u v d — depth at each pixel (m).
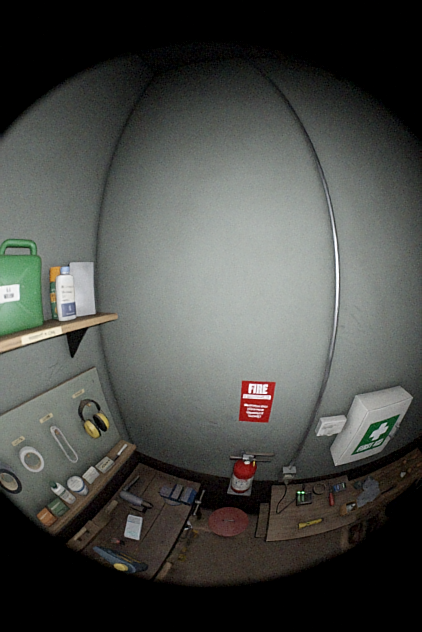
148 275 0.588
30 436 0.229
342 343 0.448
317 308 0.459
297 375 0.503
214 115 0.404
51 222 0.383
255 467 0.521
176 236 0.540
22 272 0.243
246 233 0.482
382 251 0.355
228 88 0.325
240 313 0.524
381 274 0.371
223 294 0.529
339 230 0.398
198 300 0.553
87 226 0.568
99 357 0.692
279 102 0.301
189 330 0.577
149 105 0.446
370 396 0.402
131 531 0.237
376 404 0.347
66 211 0.436
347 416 0.457
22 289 0.249
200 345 0.575
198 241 0.524
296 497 0.458
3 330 0.190
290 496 0.486
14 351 0.277
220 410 0.597
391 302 0.369
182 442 0.688
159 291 0.586
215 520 0.581
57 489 0.172
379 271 0.372
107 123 0.390
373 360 0.415
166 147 0.489
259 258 0.484
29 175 0.193
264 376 0.533
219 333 0.551
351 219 0.375
